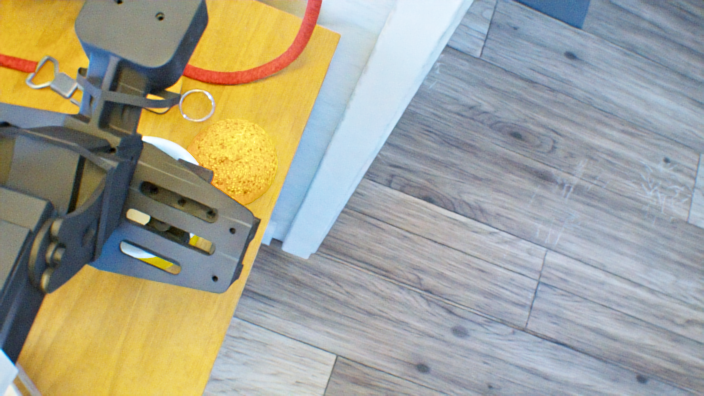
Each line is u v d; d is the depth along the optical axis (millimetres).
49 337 669
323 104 992
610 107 1762
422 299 1568
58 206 345
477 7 1774
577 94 1756
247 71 749
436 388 1523
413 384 1518
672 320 1646
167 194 425
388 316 1547
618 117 1760
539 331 1590
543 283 1620
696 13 1881
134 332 683
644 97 1785
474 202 1643
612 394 1579
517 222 1647
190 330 691
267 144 721
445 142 1669
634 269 1663
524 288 1609
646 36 1834
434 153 1658
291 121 761
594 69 1782
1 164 353
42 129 354
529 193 1669
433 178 1642
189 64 750
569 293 1623
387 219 1601
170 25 371
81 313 679
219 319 698
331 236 1572
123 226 414
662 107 1787
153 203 411
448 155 1662
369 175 1620
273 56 776
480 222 1633
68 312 677
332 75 921
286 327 1508
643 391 1591
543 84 1748
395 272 1573
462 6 729
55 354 666
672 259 1685
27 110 412
